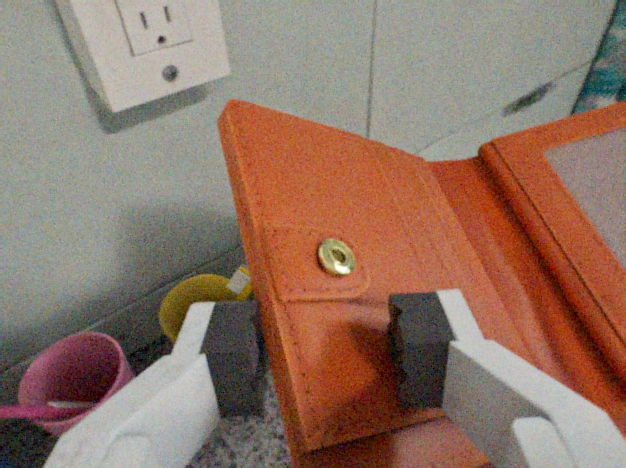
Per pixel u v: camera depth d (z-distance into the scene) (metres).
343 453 0.079
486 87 0.545
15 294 0.305
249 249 0.098
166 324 0.346
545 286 0.150
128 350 0.408
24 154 0.259
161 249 0.365
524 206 0.158
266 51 0.322
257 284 0.093
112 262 0.341
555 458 0.055
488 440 0.075
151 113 0.294
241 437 0.353
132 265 0.355
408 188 0.145
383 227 0.123
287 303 0.089
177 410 0.074
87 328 0.364
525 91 0.618
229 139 0.113
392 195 0.135
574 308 0.141
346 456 0.079
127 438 0.062
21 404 0.275
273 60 0.330
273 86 0.344
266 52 0.323
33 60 0.236
